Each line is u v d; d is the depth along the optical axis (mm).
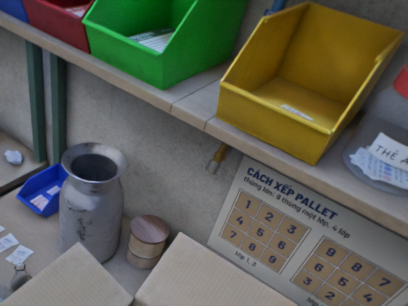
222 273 652
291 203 775
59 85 1020
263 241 872
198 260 668
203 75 615
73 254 661
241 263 953
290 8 514
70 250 662
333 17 553
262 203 821
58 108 1065
